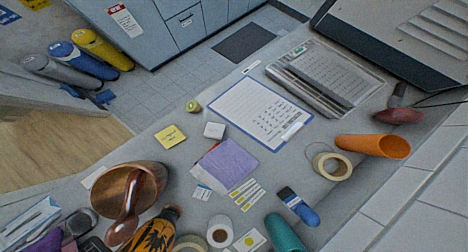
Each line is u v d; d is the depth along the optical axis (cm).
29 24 81.3
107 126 122.2
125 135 120.3
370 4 27.2
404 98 34.3
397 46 29.8
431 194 18.9
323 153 30.0
